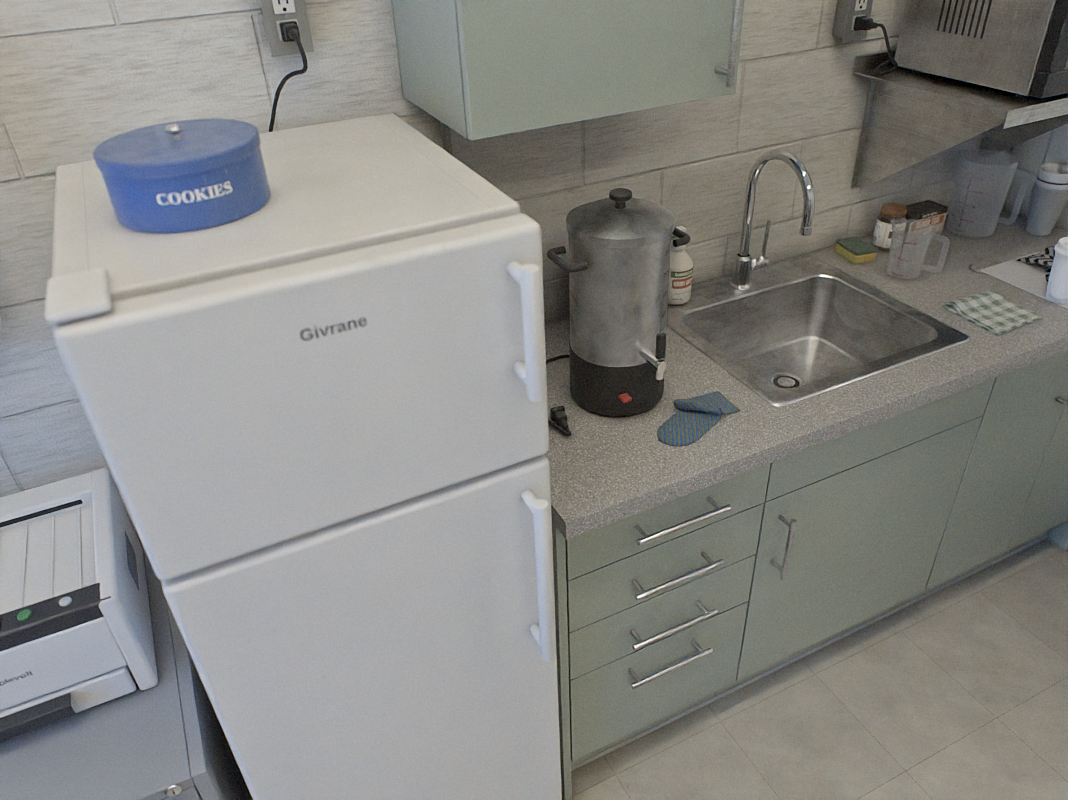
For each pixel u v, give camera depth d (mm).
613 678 1694
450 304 988
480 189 1085
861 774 1895
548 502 1242
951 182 2270
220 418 928
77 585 1273
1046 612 2264
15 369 1421
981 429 1858
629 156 1761
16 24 1185
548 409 1595
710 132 1824
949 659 2148
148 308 841
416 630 1252
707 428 1517
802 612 1914
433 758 1438
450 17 1169
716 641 1805
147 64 1282
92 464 1570
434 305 979
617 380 1508
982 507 2059
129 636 1254
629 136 1736
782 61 1814
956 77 1764
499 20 1161
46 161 1287
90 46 1237
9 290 1355
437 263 953
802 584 1848
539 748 1575
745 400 1593
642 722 1839
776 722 2015
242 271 920
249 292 872
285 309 898
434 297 974
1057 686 2068
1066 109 1678
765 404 1579
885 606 2096
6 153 1258
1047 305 1861
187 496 960
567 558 1435
